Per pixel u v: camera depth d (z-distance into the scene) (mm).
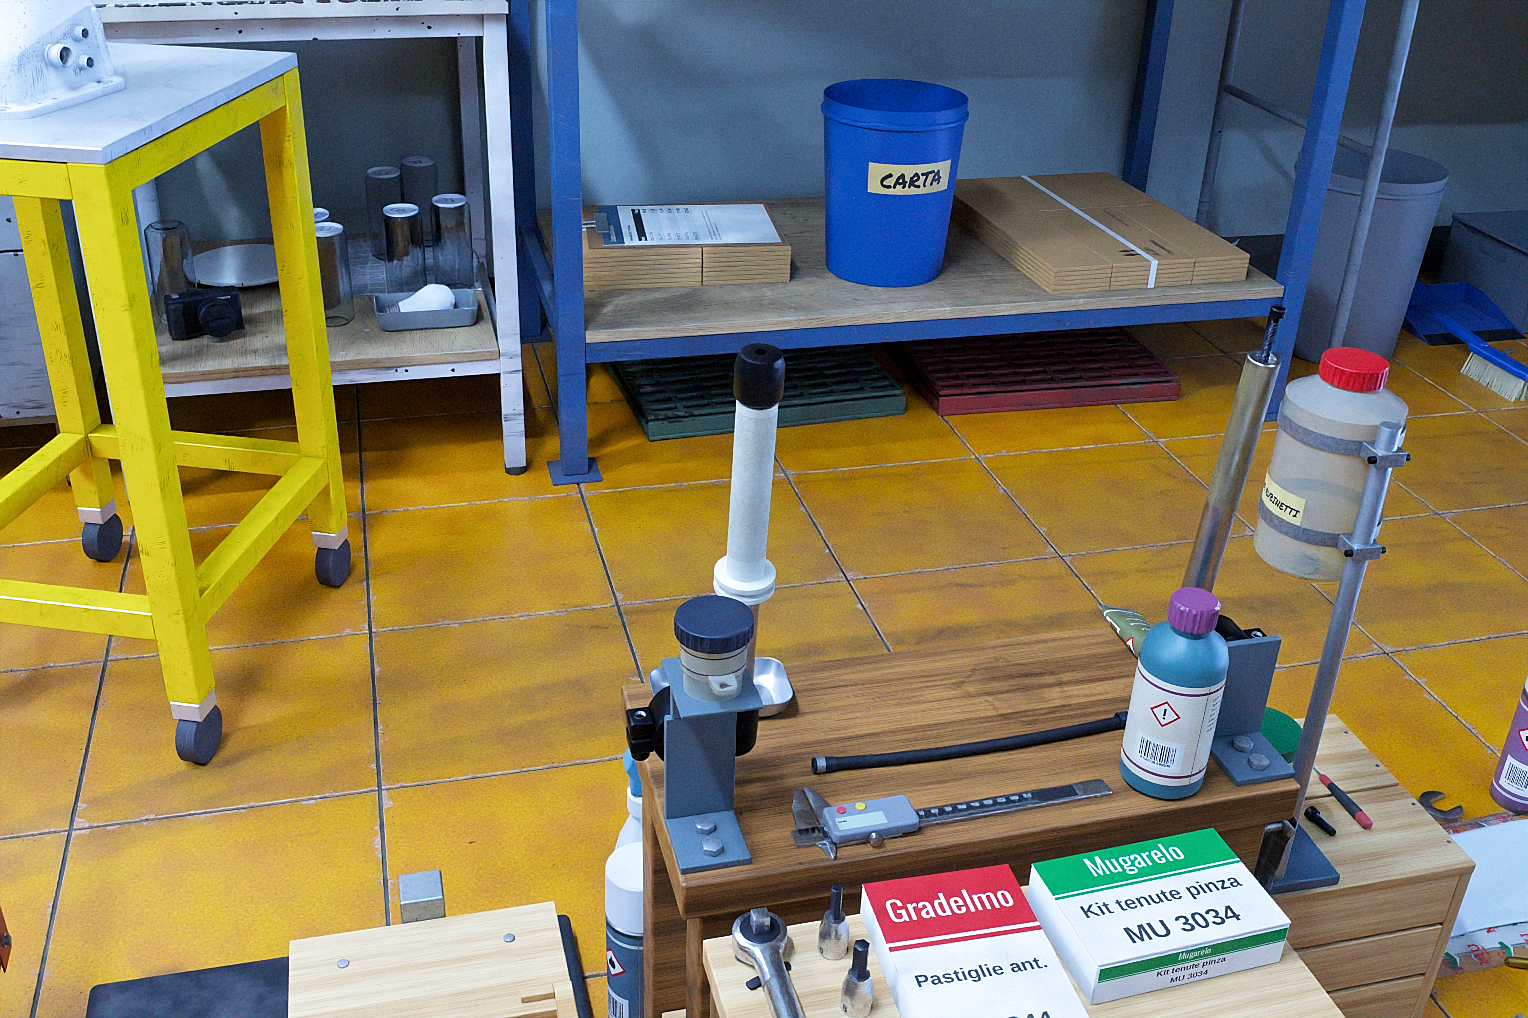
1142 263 2531
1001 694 1164
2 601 1661
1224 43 3060
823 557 2209
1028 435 2603
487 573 2137
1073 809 1045
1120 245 2605
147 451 1535
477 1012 952
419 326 2349
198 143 1565
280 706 1842
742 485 912
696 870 975
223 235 2725
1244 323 3122
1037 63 2976
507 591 2096
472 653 1959
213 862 1594
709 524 2285
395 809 1681
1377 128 2542
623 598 2091
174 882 1564
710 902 978
